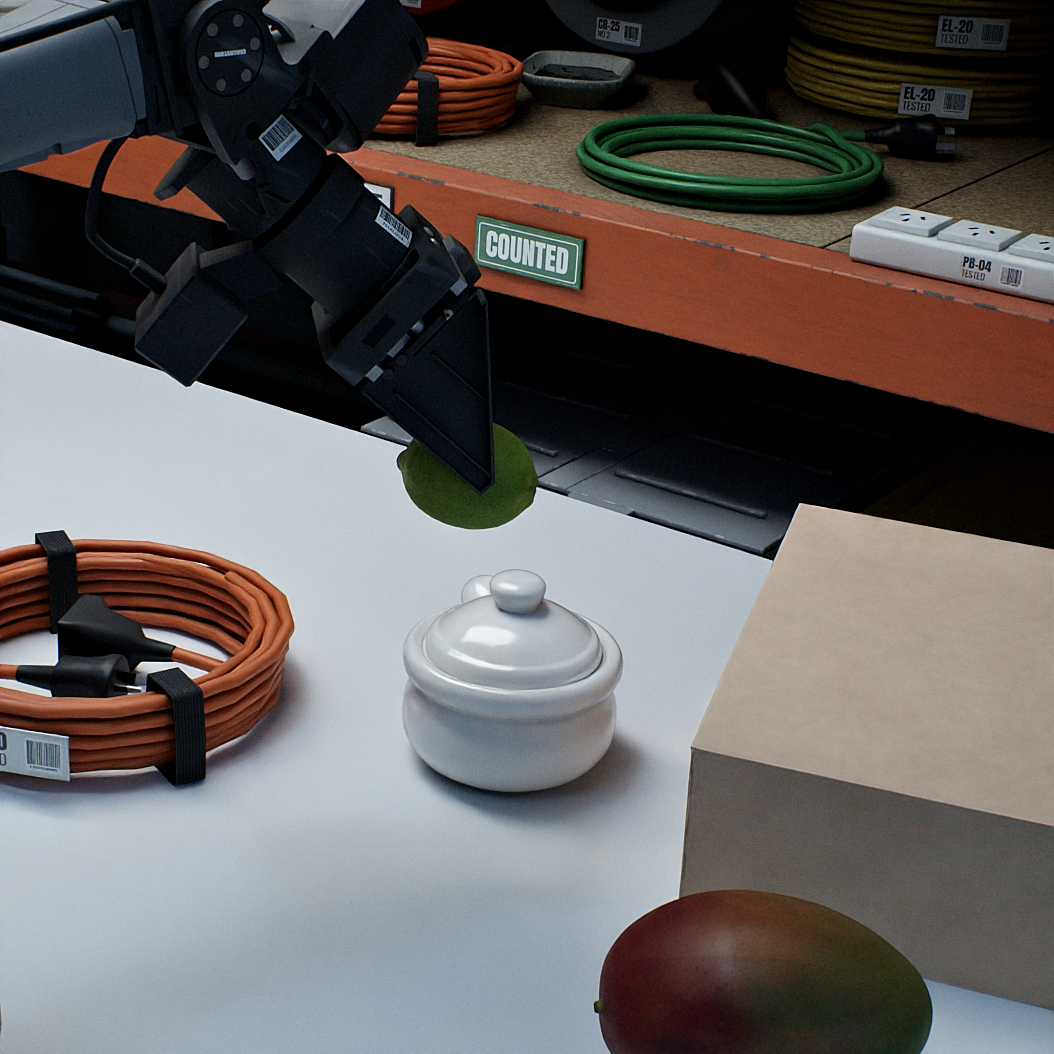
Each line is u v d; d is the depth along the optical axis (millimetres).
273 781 1162
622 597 1415
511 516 1012
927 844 995
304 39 908
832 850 1014
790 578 1136
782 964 869
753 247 1499
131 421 1671
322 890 1064
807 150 1750
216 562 1315
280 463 1605
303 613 1363
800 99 2015
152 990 978
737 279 1500
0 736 1119
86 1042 940
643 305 1553
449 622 1165
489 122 1783
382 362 968
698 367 1980
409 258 956
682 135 1777
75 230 3195
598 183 1651
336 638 1332
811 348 1483
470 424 980
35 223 3241
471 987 995
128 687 1201
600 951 1029
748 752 1015
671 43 2015
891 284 1433
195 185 934
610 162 1631
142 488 1543
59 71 826
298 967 1002
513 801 1157
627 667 1318
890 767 1005
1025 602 1115
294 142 934
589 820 1143
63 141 842
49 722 1122
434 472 1000
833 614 1108
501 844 1115
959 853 991
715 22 2089
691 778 1025
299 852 1096
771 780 1011
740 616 1397
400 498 1554
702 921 891
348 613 1367
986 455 1796
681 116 1789
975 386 1419
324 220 936
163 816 1121
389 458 1628
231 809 1132
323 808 1138
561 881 1085
